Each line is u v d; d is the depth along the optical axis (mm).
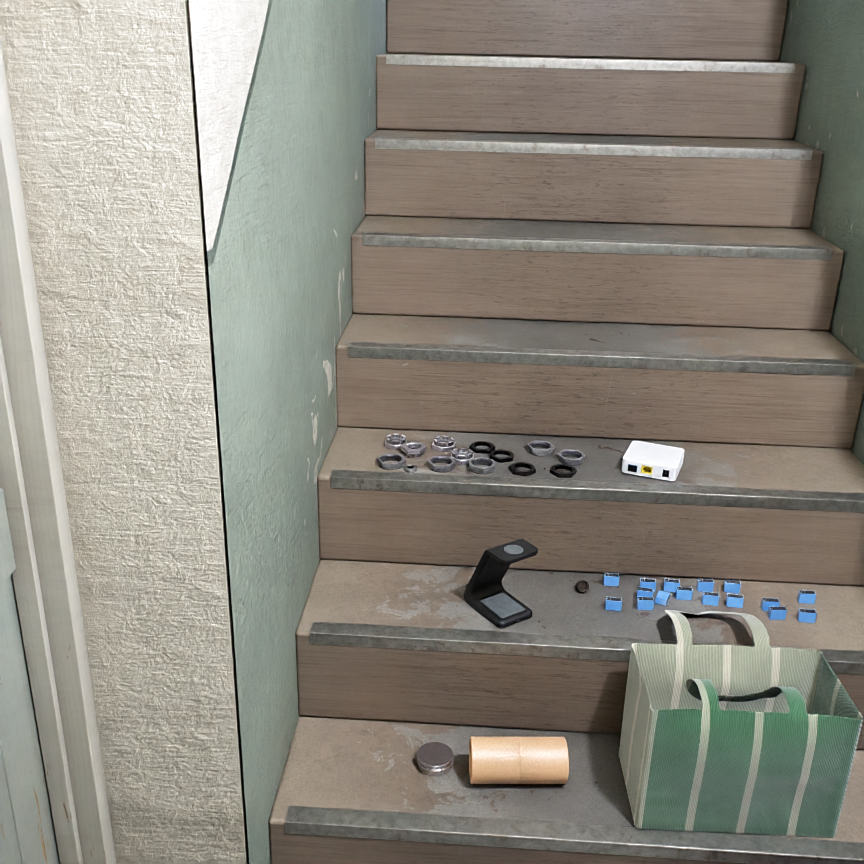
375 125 2535
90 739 1295
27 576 1182
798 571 1855
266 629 1453
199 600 1228
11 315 1066
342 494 1855
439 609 1760
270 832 1534
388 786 1598
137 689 1289
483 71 2482
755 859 1488
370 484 1841
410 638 1672
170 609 1237
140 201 1038
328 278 1884
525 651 1667
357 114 2189
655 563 1869
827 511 1803
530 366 1993
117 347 1104
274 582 1497
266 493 1415
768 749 1448
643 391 1998
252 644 1362
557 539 1862
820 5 2359
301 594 1733
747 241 2183
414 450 1927
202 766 1333
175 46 975
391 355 2002
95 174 1030
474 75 2487
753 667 1604
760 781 1469
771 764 1457
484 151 2315
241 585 1278
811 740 1442
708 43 2652
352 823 1520
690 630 1620
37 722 1269
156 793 1356
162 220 1044
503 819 1534
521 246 2147
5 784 1196
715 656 1608
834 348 2058
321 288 1810
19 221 1038
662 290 2166
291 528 1616
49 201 1044
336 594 1800
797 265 2126
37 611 1201
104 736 1323
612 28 2652
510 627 1710
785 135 2495
